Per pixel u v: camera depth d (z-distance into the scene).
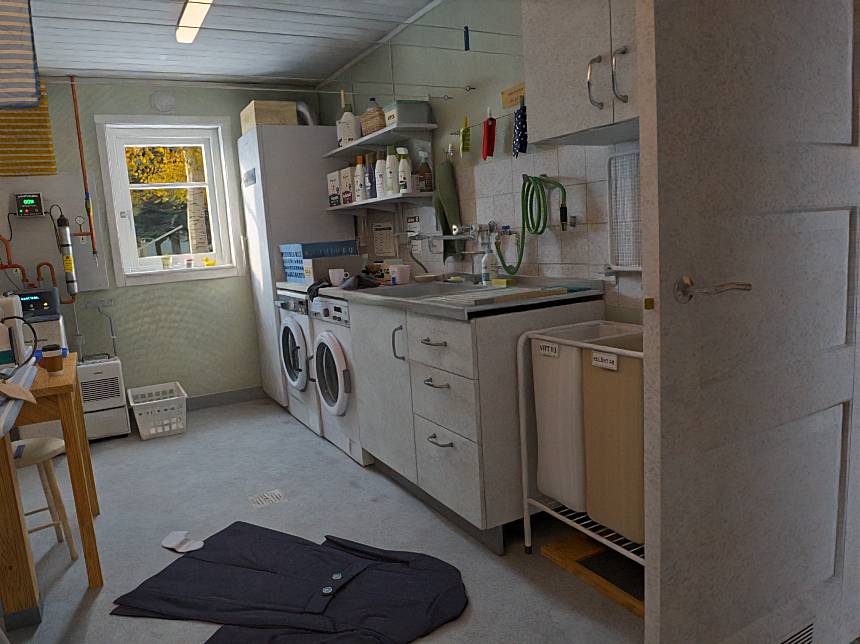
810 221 1.325
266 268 4.113
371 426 2.947
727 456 1.265
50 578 2.235
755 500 1.325
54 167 2.267
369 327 2.808
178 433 3.945
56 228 3.806
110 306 4.151
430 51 3.180
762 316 1.268
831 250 1.368
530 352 2.175
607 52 1.700
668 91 1.068
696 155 1.117
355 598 1.988
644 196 1.107
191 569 2.221
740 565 1.325
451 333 2.165
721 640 1.334
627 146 2.131
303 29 3.373
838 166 1.342
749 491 1.311
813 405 1.388
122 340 4.208
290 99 4.583
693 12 1.079
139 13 2.951
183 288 4.364
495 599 1.952
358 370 3.000
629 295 2.215
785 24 1.213
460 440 2.208
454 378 2.188
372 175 3.494
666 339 1.128
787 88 1.235
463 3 2.868
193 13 2.803
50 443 2.374
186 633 1.871
